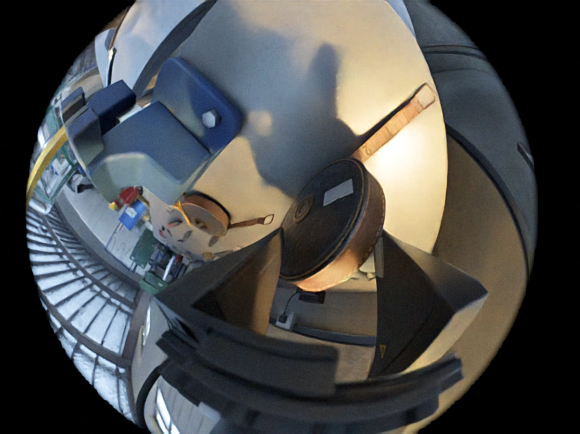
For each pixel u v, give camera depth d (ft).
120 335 10.035
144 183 0.417
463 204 0.451
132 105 0.259
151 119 0.297
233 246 1.356
